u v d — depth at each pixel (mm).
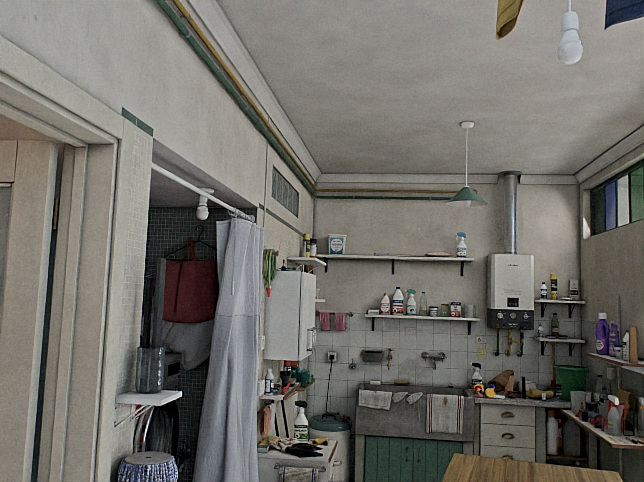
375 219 5426
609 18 948
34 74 1269
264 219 3490
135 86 1784
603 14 2331
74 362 1604
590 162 4720
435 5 2306
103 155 1659
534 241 5227
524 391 4682
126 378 1765
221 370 2883
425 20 2432
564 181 5231
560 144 4232
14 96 1275
